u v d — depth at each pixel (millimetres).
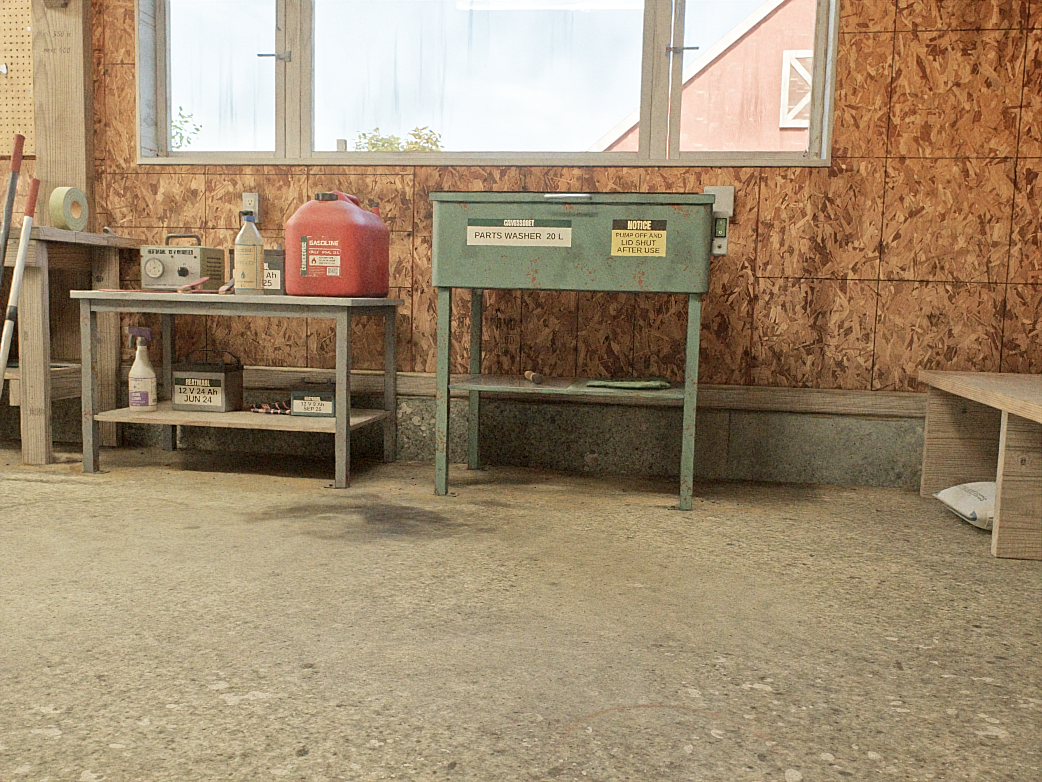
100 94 3664
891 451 3191
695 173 3324
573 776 1207
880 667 1600
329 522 2509
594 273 2721
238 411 3272
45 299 3176
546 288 2750
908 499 3013
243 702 1398
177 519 2498
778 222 3294
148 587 1924
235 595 1888
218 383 3218
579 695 1454
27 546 2202
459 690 1461
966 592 2038
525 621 1781
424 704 1408
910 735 1348
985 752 1302
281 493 2854
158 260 3264
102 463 3263
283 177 3575
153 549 2205
